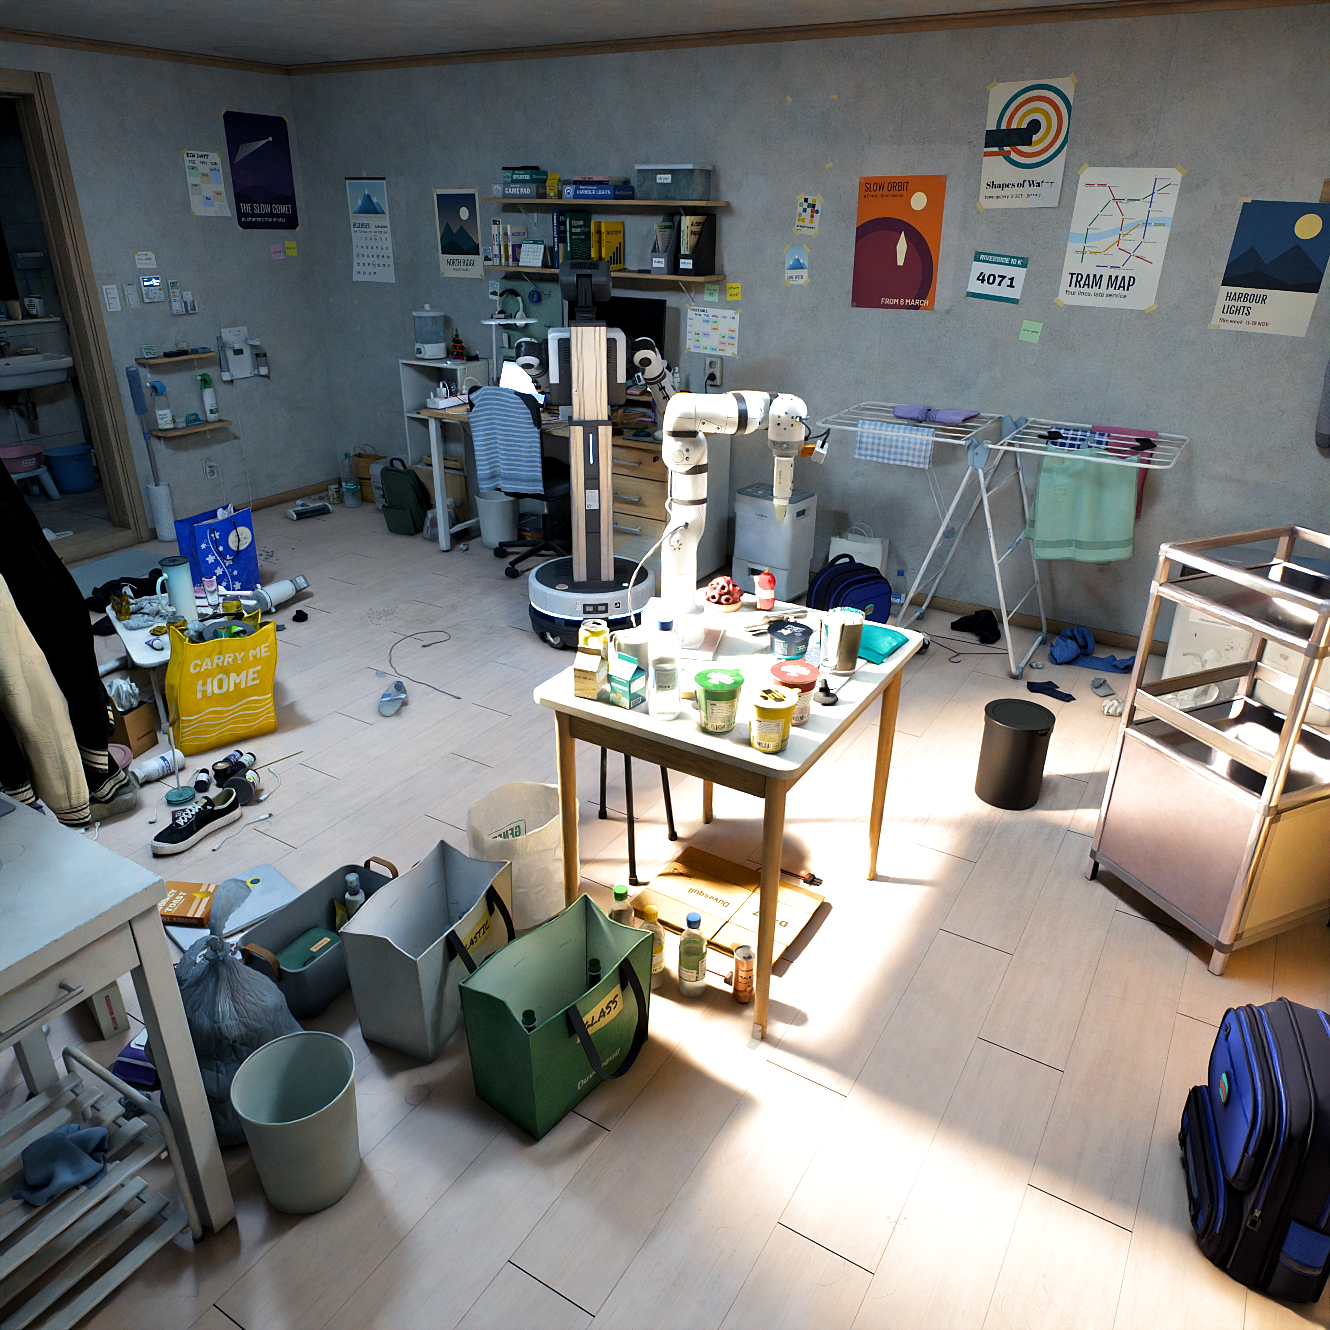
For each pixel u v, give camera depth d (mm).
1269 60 3263
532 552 4921
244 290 5471
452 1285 1702
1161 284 3643
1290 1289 1658
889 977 2387
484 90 4810
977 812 3036
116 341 4943
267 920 2327
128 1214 1814
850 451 4495
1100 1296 1696
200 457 5475
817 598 3774
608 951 2197
